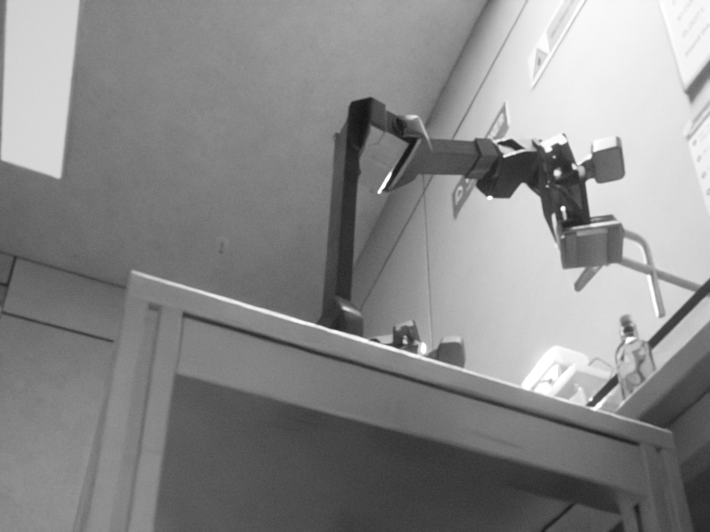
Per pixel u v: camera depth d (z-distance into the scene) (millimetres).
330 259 944
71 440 3746
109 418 483
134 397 504
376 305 3675
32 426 3703
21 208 3837
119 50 3224
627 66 2083
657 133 1911
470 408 607
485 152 1149
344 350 580
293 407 549
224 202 3816
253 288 4257
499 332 2488
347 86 3351
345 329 833
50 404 3785
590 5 2322
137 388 507
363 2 3079
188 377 523
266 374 546
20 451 3628
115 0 3068
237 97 3388
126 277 4190
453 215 2993
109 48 3217
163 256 4079
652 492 642
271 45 3211
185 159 3627
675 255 1769
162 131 3514
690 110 1811
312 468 693
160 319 529
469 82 3095
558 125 2372
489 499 735
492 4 3018
